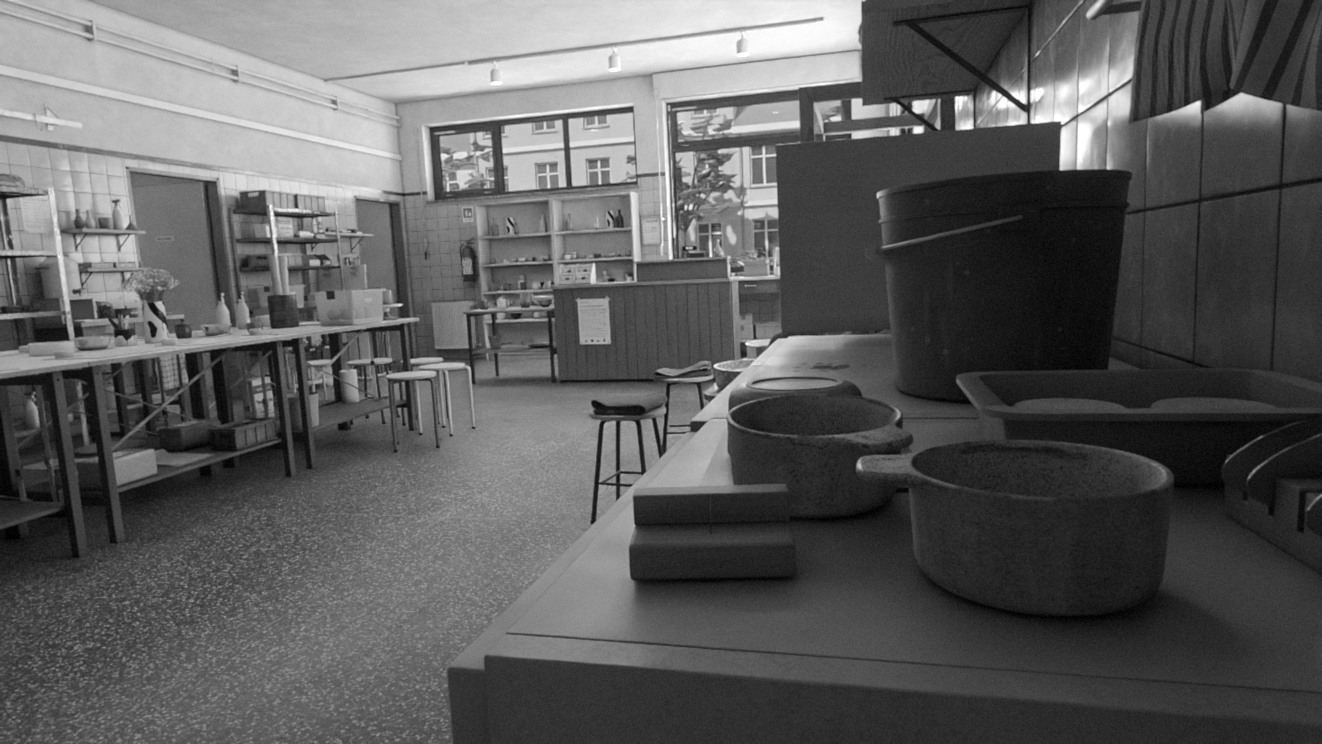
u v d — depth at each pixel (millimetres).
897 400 750
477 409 6420
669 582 341
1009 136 1151
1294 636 268
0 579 3028
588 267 7659
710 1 6950
